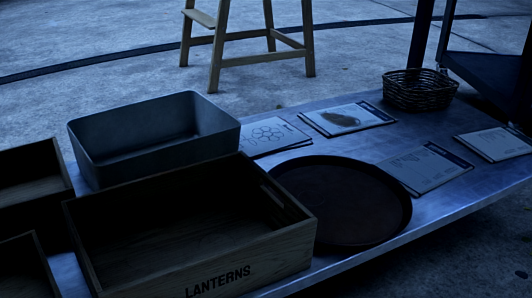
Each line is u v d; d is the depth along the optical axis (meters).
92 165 0.859
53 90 2.123
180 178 0.869
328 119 1.247
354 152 1.124
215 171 0.900
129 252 0.829
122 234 0.868
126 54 2.498
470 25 3.275
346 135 1.193
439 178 1.024
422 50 1.465
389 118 1.264
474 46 2.804
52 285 0.672
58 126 1.815
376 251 0.860
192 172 0.874
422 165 1.067
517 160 1.114
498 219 1.335
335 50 2.564
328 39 2.737
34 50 2.663
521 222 1.324
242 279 0.734
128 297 0.636
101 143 1.076
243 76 2.210
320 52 2.526
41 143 0.999
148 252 0.829
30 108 1.967
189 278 0.673
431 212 0.934
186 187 0.888
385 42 2.738
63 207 0.766
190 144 0.929
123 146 1.111
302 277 0.791
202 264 0.670
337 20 3.129
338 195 0.970
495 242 1.251
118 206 0.837
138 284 0.631
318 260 0.824
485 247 1.234
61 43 2.747
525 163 1.103
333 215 0.917
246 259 0.711
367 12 3.378
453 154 1.111
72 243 0.801
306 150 1.128
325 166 1.060
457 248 1.232
